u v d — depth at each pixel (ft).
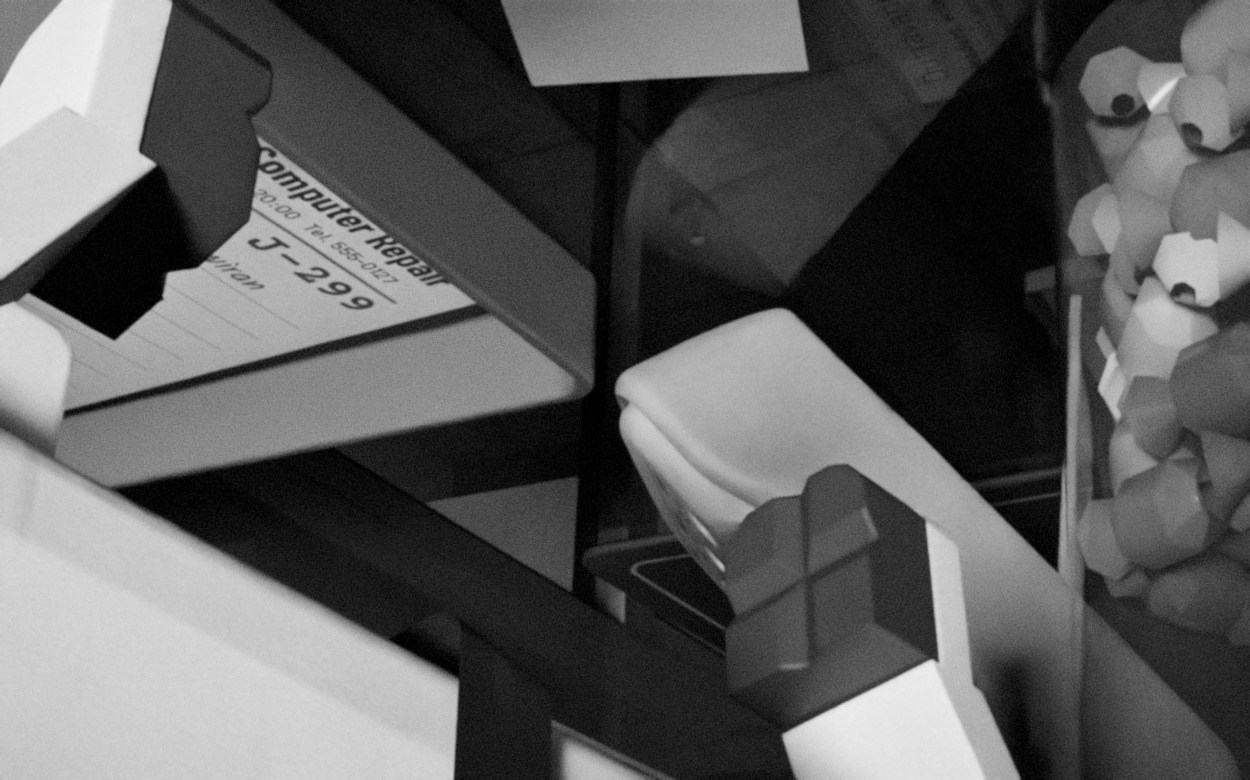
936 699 0.560
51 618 0.323
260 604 0.359
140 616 0.336
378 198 1.041
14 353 0.376
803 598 0.585
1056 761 1.030
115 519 0.345
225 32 0.475
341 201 1.133
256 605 0.358
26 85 0.471
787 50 0.995
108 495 0.349
